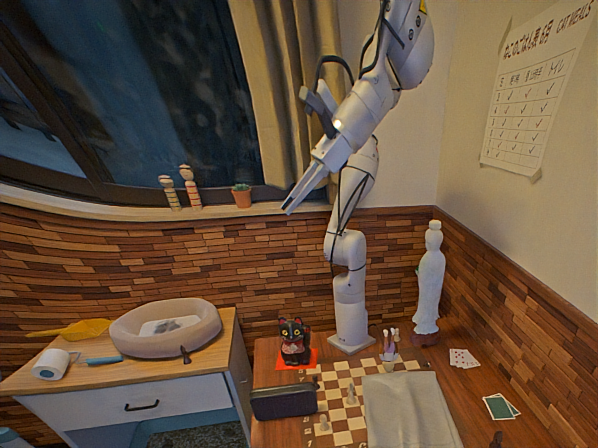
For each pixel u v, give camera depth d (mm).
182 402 1217
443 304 1458
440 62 1143
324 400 968
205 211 1239
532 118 810
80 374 1125
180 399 1208
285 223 1320
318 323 1614
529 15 838
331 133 682
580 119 699
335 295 1053
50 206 1153
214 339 1284
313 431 882
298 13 967
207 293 1415
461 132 1120
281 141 1104
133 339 1120
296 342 1028
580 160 699
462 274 1252
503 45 906
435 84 1167
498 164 951
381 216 1383
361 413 932
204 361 1183
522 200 882
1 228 1192
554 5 777
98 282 1300
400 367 1085
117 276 1299
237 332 1453
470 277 1197
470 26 1044
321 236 1380
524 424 909
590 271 710
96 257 1252
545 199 802
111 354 1210
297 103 1058
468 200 1145
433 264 1008
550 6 789
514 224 931
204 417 1731
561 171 746
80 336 1246
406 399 950
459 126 1127
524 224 890
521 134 847
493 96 942
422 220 1427
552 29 774
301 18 980
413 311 1688
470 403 967
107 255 1253
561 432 862
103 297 1334
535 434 884
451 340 1203
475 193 1096
